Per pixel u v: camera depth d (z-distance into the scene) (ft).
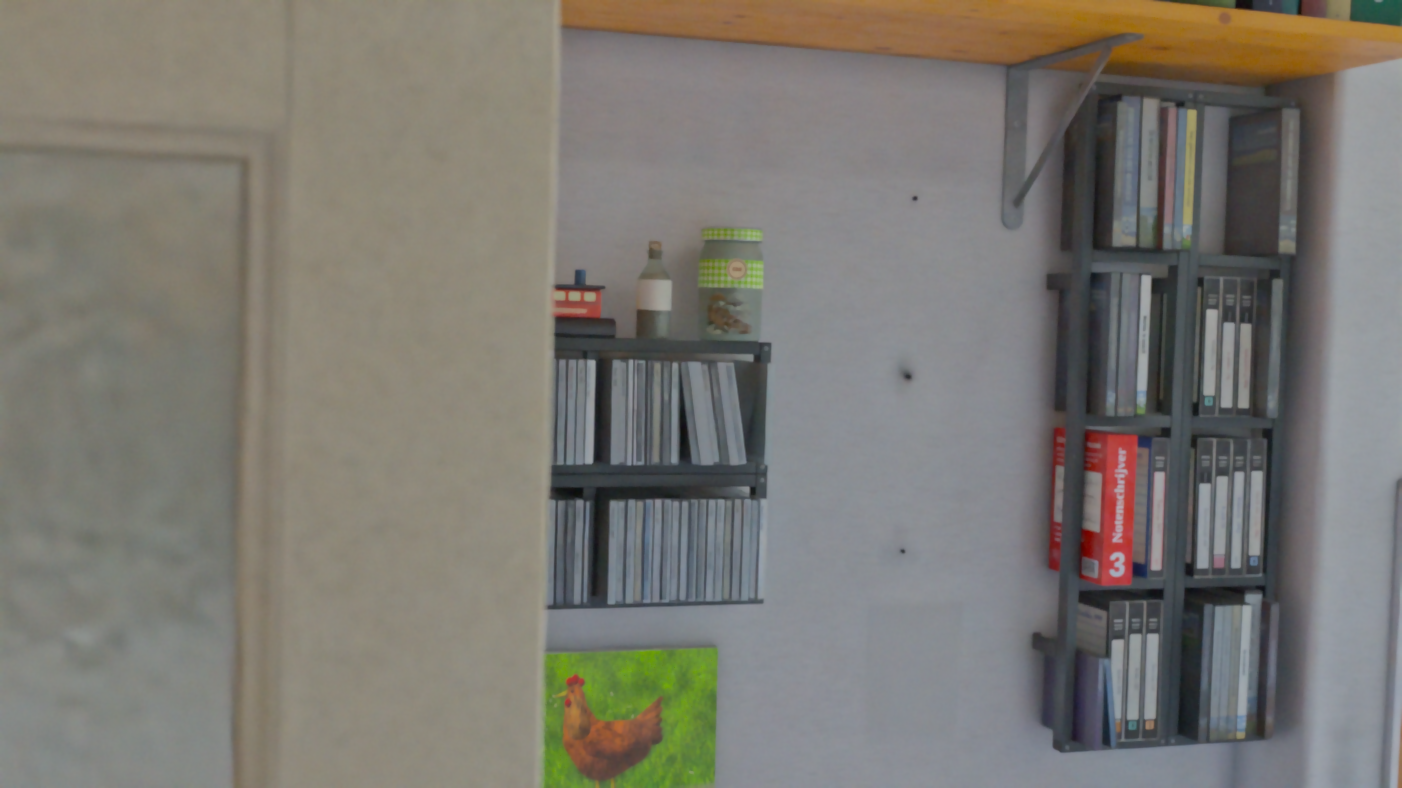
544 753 6.651
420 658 2.245
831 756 7.115
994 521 7.296
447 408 2.239
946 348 7.178
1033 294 7.295
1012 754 7.389
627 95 6.676
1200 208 7.188
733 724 6.967
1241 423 7.317
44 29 2.040
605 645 6.774
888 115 7.034
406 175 2.203
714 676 6.864
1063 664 7.118
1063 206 7.286
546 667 6.641
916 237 7.105
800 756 7.070
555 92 2.267
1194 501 7.217
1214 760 7.725
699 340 6.535
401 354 2.213
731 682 6.954
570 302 6.332
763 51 6.845
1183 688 7.275
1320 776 7.281
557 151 6.600
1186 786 7.685
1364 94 7.156
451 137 2.220
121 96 2.076
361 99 2.177
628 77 6.673
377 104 2.184
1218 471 7.239
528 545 2.288
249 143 2.154
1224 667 7.175
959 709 7.294
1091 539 7.021
